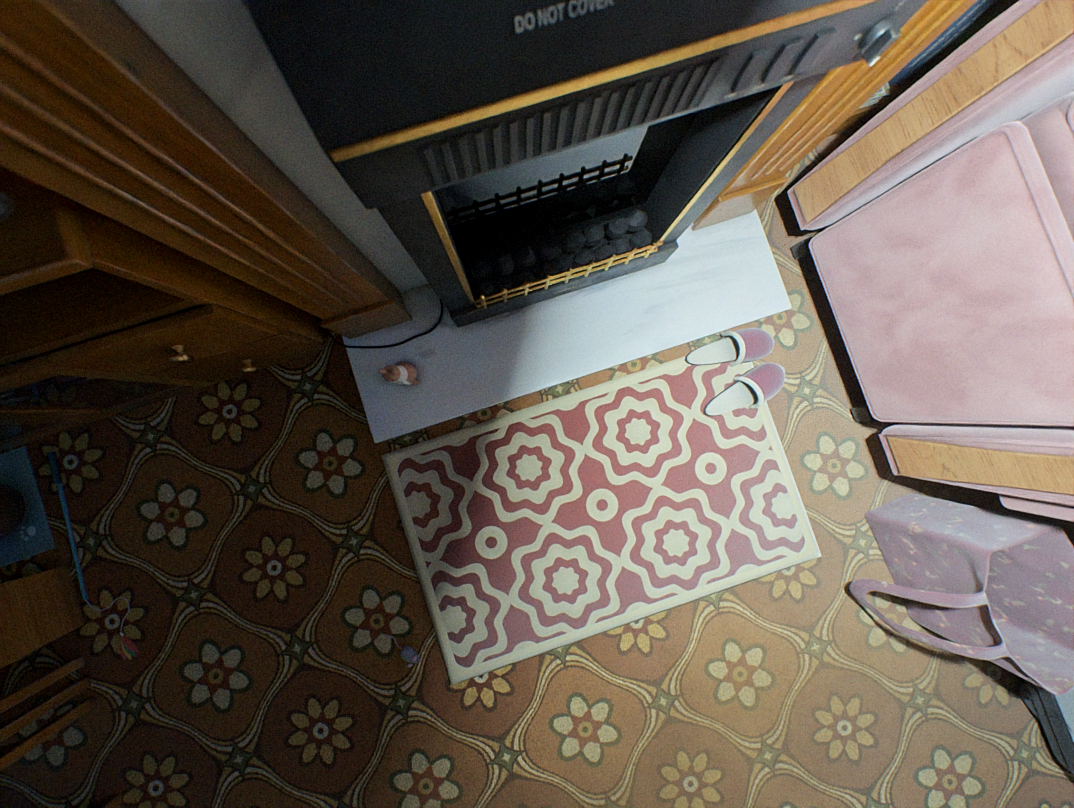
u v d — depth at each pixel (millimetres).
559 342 818
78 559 822
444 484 838
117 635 817
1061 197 446
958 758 830
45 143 257
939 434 639
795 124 548
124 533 830
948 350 577
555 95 263
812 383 872
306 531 836
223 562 829
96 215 387
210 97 314
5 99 227
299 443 847
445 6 215
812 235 893
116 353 532
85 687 798
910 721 833
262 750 808
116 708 809
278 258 465
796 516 846
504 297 699
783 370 837
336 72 224
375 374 808
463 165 302
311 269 515
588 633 825
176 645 818
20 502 814
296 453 845
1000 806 825
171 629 820
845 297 706
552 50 242
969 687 839
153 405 846
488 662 818
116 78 234
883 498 860
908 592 697
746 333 817
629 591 831
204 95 310
